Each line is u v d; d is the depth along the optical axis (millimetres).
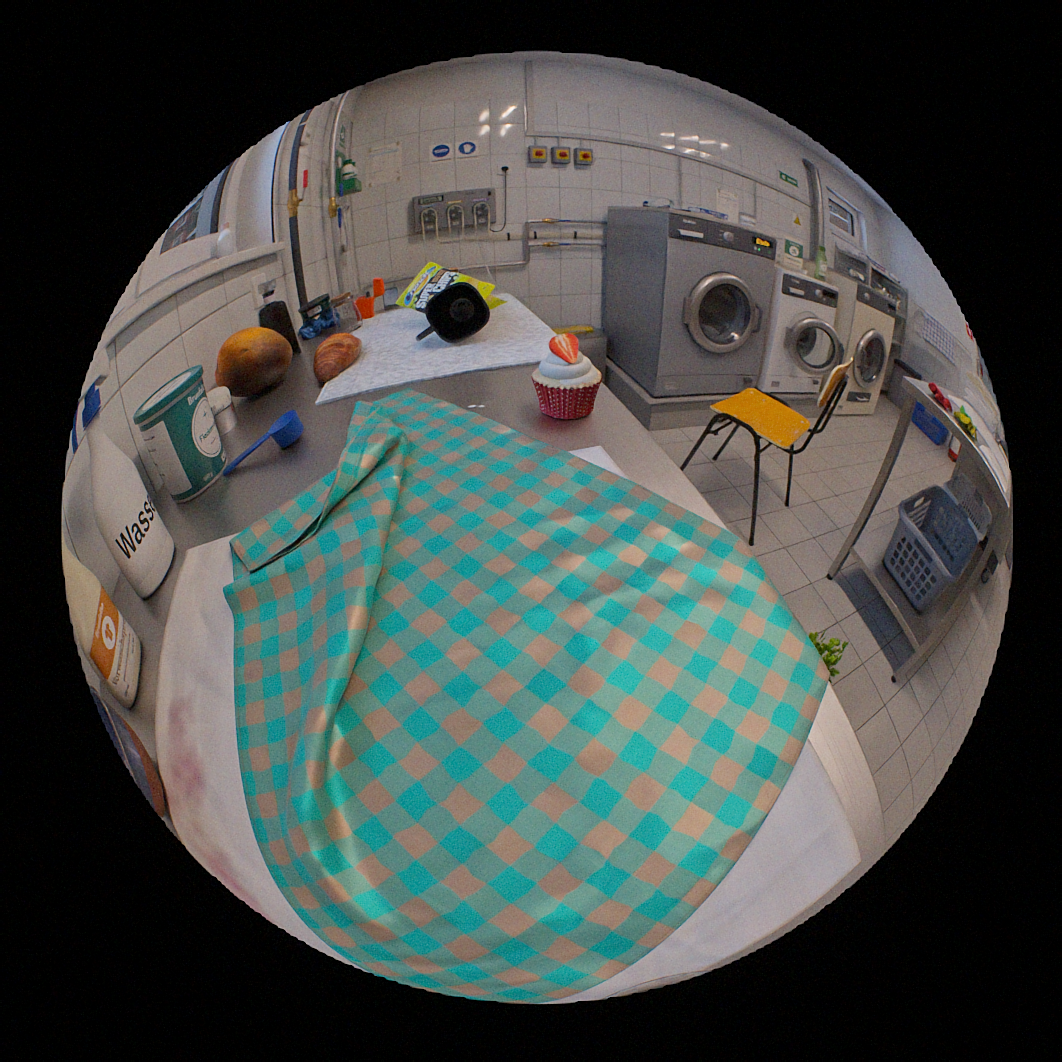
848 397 2301
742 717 177
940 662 935
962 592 637
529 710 190
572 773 165
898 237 1616
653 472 333
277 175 547
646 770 163
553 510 296
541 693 196
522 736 179
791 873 104
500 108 1302
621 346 2286
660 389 2037
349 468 300
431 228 1773
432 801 153
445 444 365
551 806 153
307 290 1036
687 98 1197
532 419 400
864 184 1096
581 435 376
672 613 229
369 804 149
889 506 1664
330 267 1300
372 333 682
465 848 137
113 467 175
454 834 142
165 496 344
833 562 1303
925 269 1468
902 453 2108
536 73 1047
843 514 1621
